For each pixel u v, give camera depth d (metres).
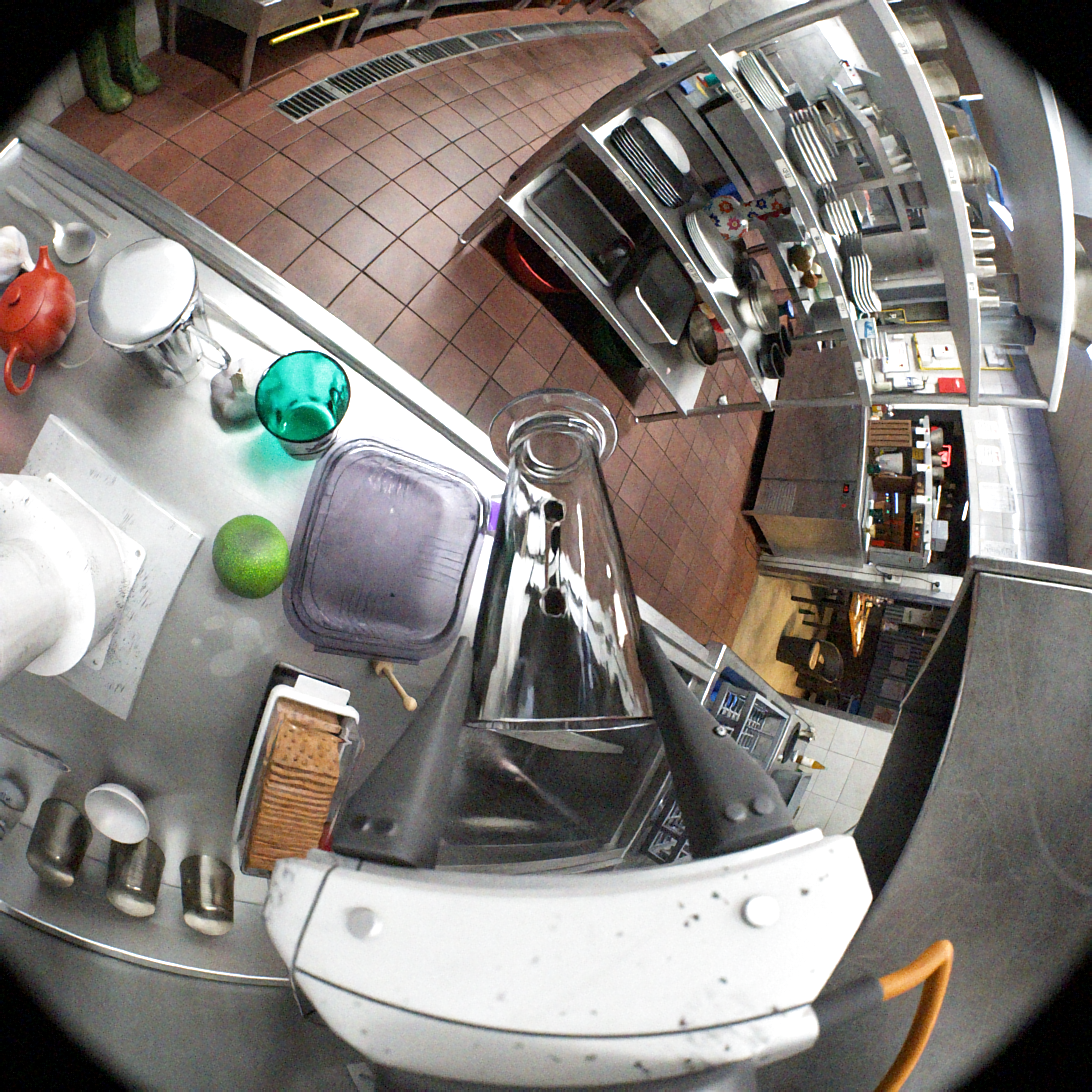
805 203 0.575
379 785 0.072
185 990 0.107
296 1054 0.112
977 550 1.655
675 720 0.088
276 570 0.242
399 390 0.355
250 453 0.287
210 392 0.254
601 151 0.689
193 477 0.256
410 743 0.085
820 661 3.684
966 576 0.160
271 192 0.739
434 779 0.079
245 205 0.702
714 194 1.857
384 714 0.392
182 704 0.255
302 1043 0.129
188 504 0.256
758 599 3.107
